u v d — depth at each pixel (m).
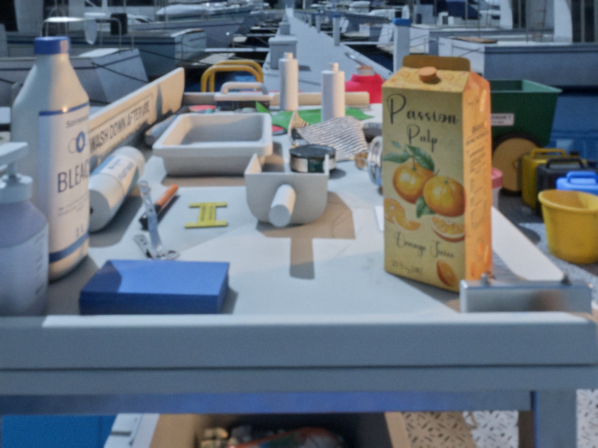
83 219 0.619
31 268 0.489
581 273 2.441
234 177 0.936
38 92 0.581
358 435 1.043
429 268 0.565
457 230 0.548
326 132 1.131
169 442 0.912
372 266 0.608
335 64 1.258
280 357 0.434
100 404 0.467
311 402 0.468
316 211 0.727
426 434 1.516
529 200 3.253
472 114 0.569
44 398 0.467
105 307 0.507
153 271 0.547
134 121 1.120
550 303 0.472
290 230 0.709
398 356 0.435
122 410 0.467
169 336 0.434
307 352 0.434
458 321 0.438
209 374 0.433
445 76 0.587
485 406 0.469
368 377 0.434
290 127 1.147
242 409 0.467
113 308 0.506
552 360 0.435
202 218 0.743
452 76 0.583
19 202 0.496
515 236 0.687
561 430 0.465
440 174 0.559
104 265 0.560
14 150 0.490
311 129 1.146
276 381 0.434
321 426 1.098
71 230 0.591
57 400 0.467
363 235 0.692
